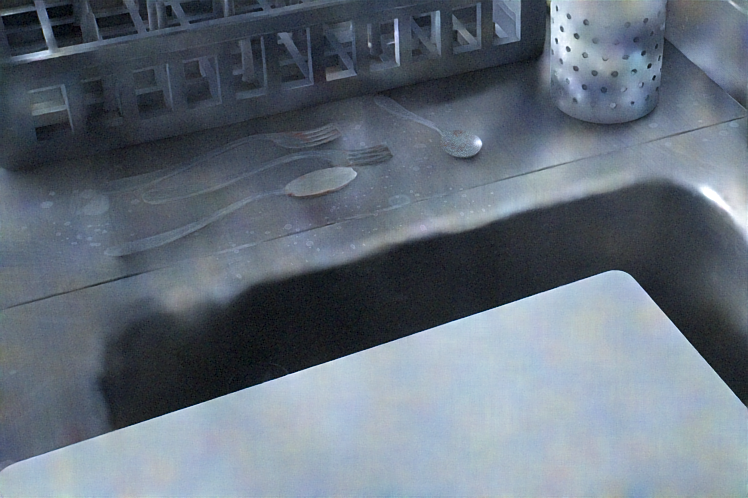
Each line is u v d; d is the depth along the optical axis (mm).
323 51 1163
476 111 1188
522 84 1233
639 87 1172
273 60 1143
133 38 1076
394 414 833
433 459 801
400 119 1172
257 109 1157
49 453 793
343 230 1028
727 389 864
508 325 910
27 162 1079
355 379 858
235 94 1151
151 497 768
